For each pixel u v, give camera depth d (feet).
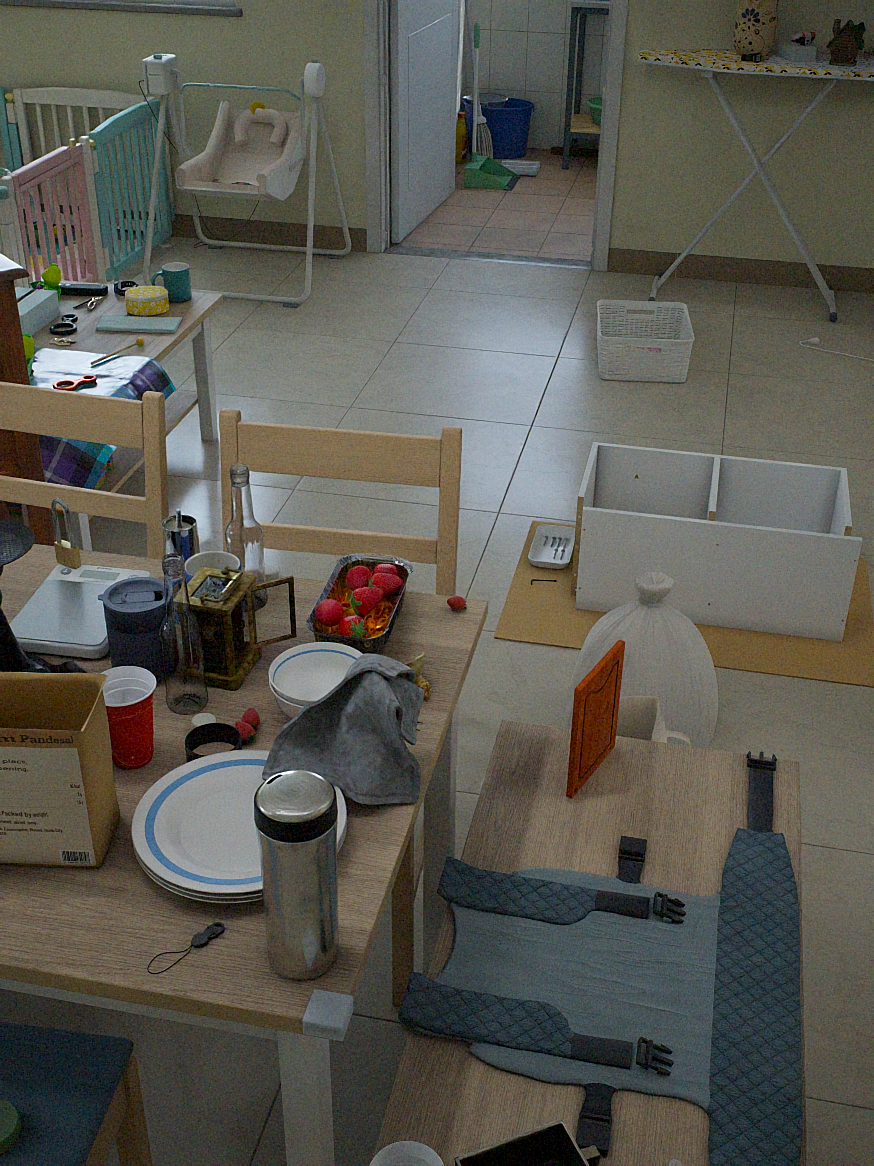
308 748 5.274
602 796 6.695
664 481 11.490
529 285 17.799
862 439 13.819
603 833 6.462
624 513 10.395
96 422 7.684
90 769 4.653
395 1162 4.605
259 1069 7.037
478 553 11.699
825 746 9.445
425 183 19.994
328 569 11.430
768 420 14.192
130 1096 5.383
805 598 10.430
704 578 10.528
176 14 17.820
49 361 11.442
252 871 4.727
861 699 9.931
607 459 11.498
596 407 14.418
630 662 8.703
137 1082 5.438
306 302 17.112
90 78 18.510
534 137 24.148
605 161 17.574
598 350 15.404
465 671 6.012
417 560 7.521
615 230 18.045
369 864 4.899
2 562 5.368
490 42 23.484
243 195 16.709
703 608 10.668
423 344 15.927
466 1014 5.456
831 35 16.288
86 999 4.699
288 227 18.974
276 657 5.639
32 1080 5.175
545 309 17.015
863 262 17.571
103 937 4.576
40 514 9.564
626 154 17.511
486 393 14.700
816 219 17.421
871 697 9.955
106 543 11.756
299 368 15.234
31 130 19.077
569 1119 5.089
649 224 17.908
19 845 4.796
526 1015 5.463
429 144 19.854
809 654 10.400
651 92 17.057
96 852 4.813
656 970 5.701
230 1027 4.610
